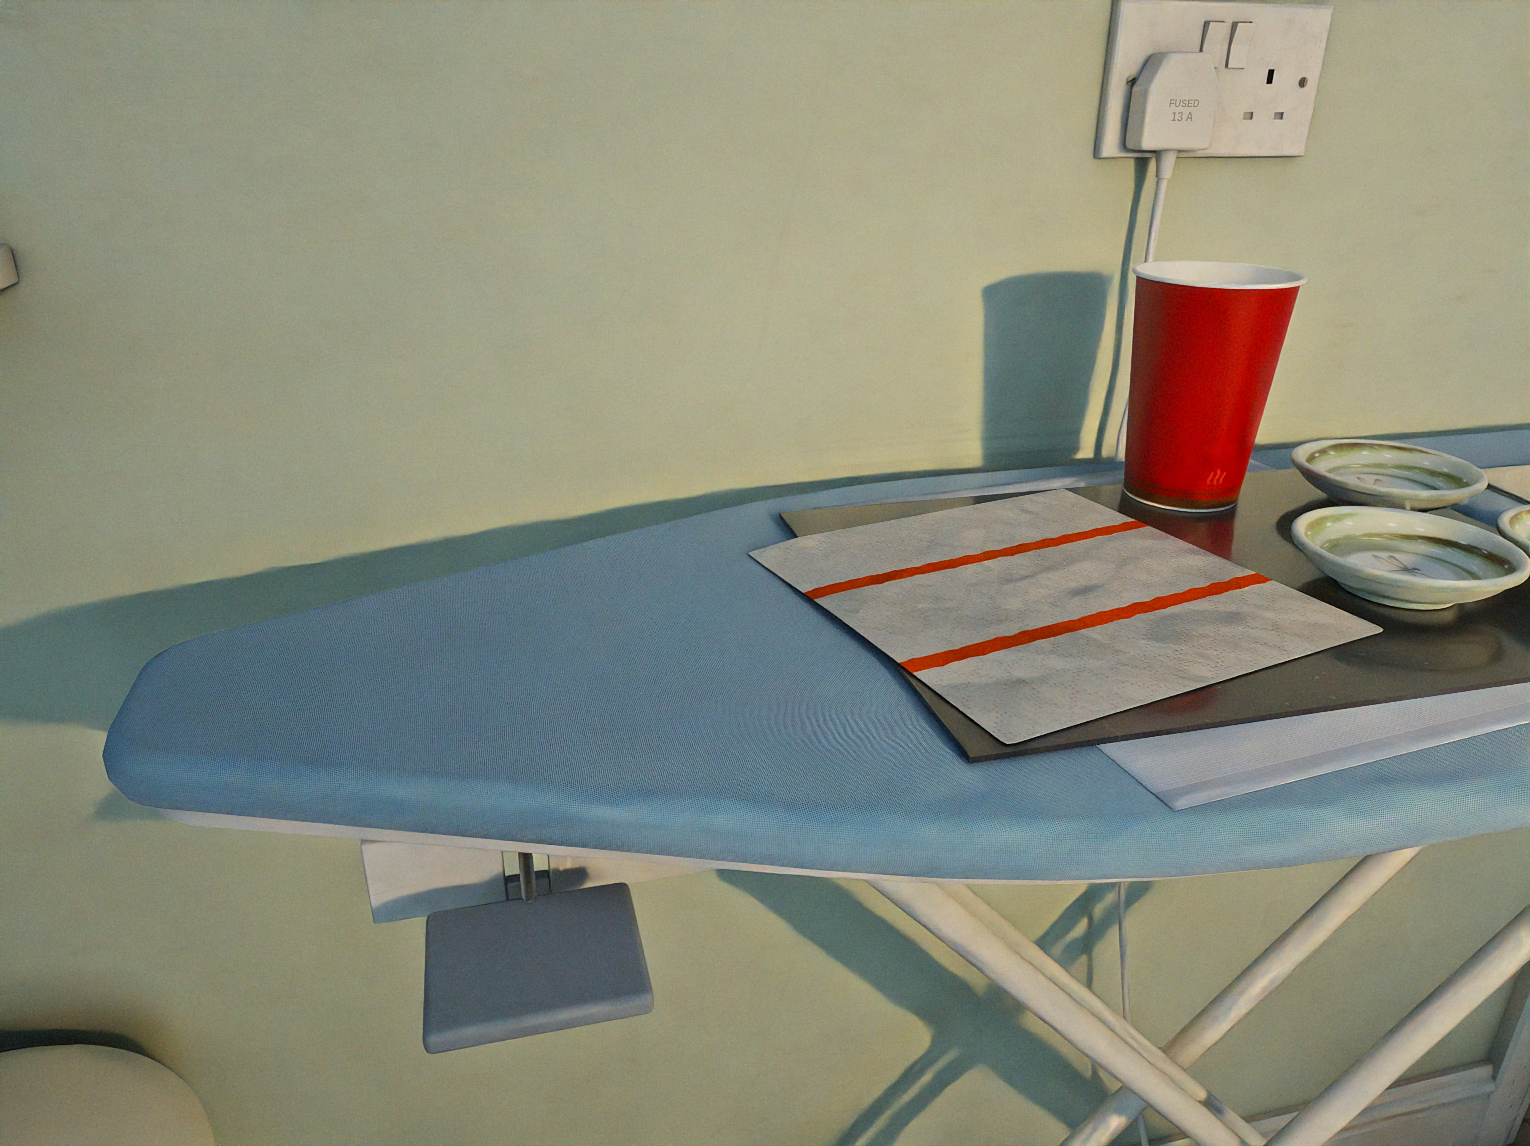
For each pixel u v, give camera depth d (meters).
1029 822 0.349
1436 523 0.526
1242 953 1.014
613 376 0.653
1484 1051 1.182
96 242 0.559
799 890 0.849
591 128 0.595
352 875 0.744
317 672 0.434
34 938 0.704
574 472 0.670
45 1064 0.667
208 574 0.639
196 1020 0.759
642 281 0.635
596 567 0.532
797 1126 0.956
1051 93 0.651
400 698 0.416
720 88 0.604
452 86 0.571
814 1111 0.954
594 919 0.370
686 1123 0.920
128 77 0.534
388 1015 0.798
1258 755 0.383
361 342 0.610
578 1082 0.871
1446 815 0.365
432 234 0.597
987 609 0.481
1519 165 0.751
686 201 0.623
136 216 0.558
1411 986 1.101
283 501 0.633
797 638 0.464
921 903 0.525
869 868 0.354
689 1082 0.902
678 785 0.365
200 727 0.396
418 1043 0.815
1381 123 0.712
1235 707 0.407
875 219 0.654
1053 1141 1.056
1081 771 0.374
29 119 0.531
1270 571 0.525
